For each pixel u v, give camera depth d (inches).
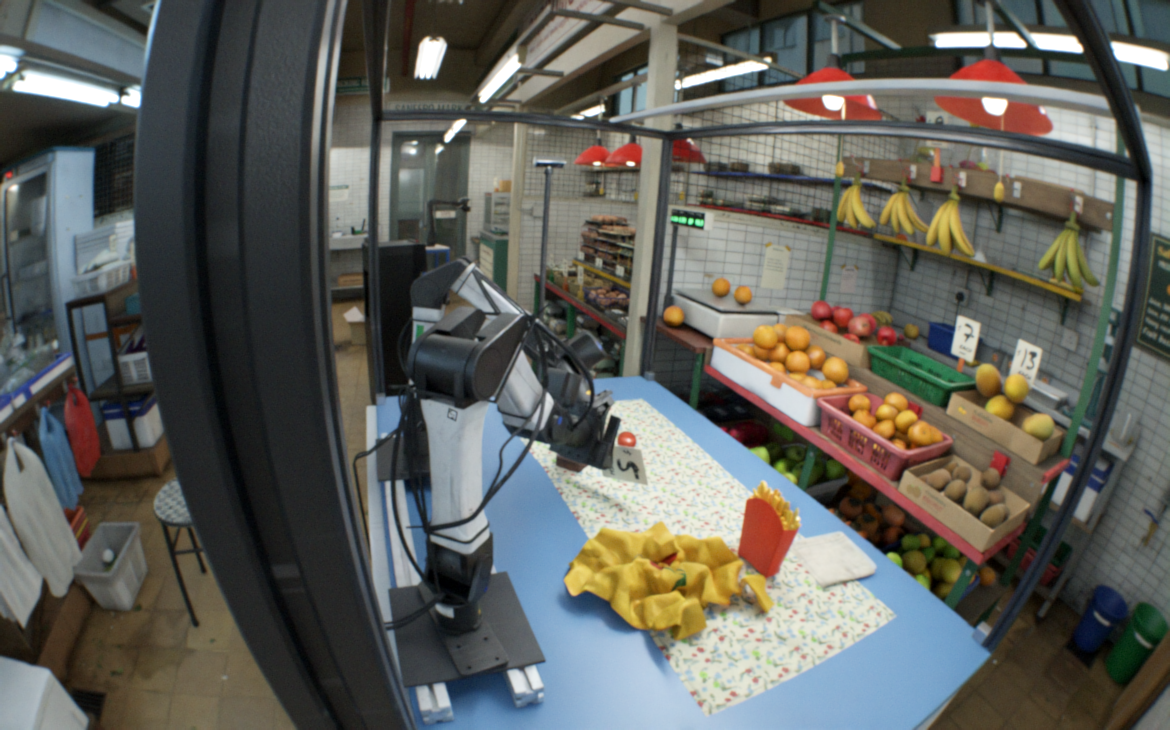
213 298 2.47
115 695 35.10
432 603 24.49
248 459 2.94
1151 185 11.88
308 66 1.98
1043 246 63.26
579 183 263.17
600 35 83.75
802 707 23.58
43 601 36.31
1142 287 14.31
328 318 3.35
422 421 41.25
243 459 2.92
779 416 54.59
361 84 173.02
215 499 2.68
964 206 79.23
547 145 248.39
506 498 42.19
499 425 54.83
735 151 150.19
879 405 50.86
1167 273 37.44
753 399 58.84
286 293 2.45
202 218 2.21
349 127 208.37
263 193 2.18
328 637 3.43
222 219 2.32
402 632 25.40
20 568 24.76
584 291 113.48
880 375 53.30
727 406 84.79
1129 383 48.85
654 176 74.09
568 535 38.22
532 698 23.59
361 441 105.81
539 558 35.47
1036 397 61.56
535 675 24.09
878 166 55.35
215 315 2.52
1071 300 59.41
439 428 21.89
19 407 30.55
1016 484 35.22
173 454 2.45
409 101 213.09
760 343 58.37
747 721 23.01
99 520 63.46
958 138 24.42
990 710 44.15
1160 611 37.42
